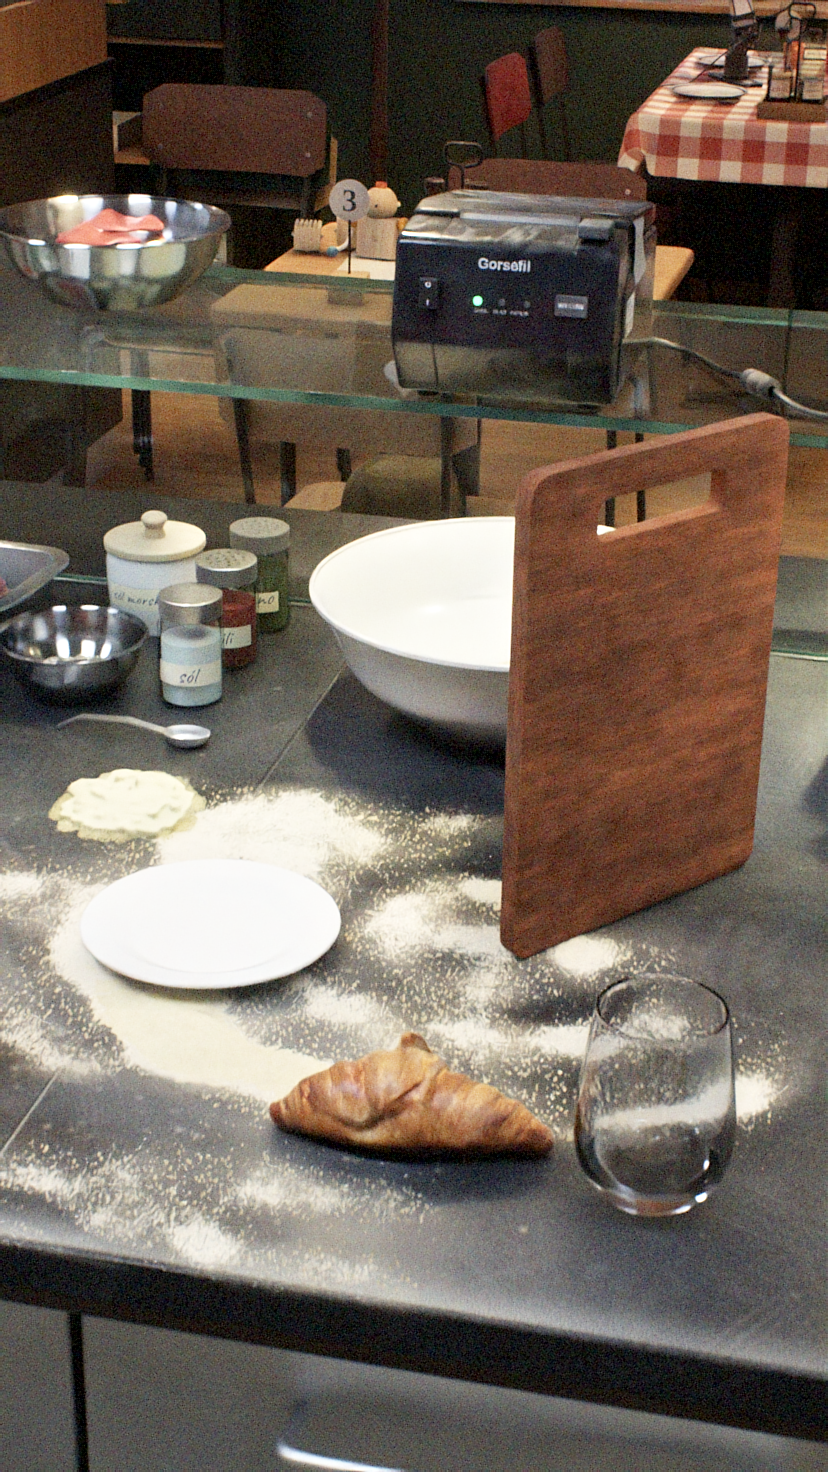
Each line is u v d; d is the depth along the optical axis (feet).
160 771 5.793
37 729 6.010
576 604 4.696
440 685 5.616
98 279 5.899
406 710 5.782
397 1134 4.223
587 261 5.098
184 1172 4.237
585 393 5.245
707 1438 3.975
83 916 4.981
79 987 4.830
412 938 5.044
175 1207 4.140
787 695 6.303
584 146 22.316
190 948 4.932
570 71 22.064
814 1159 4.311
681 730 5.050
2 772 5.771
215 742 5.957
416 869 5.338
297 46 22.582
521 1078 4.544
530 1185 4.220
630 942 5.045
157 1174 4.230
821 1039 4.696
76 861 5.344
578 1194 4.197
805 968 4.956
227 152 16.116
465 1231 4.091
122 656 6.063
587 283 5.109
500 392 5.302
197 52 22.777
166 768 5.809
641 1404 3.904
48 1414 4.313
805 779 5.818
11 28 14.893
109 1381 4.245
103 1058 4.583
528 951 4.960
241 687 6.285
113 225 6.151
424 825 5.545
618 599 4.774
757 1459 3.967
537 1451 4.074
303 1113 4.280
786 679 6.405
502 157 22.544
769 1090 4.517
